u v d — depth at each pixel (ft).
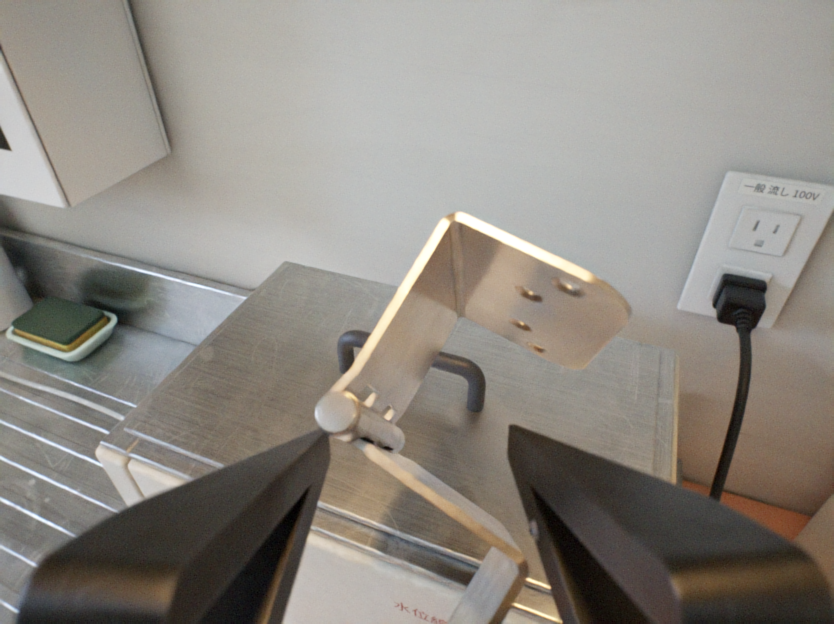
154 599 0.213
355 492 0.860
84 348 2.257
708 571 0.216
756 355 1.460
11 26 1.252
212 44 1.529
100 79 1.501
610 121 1.251
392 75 1.384
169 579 0.219
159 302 2.285
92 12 1.432
